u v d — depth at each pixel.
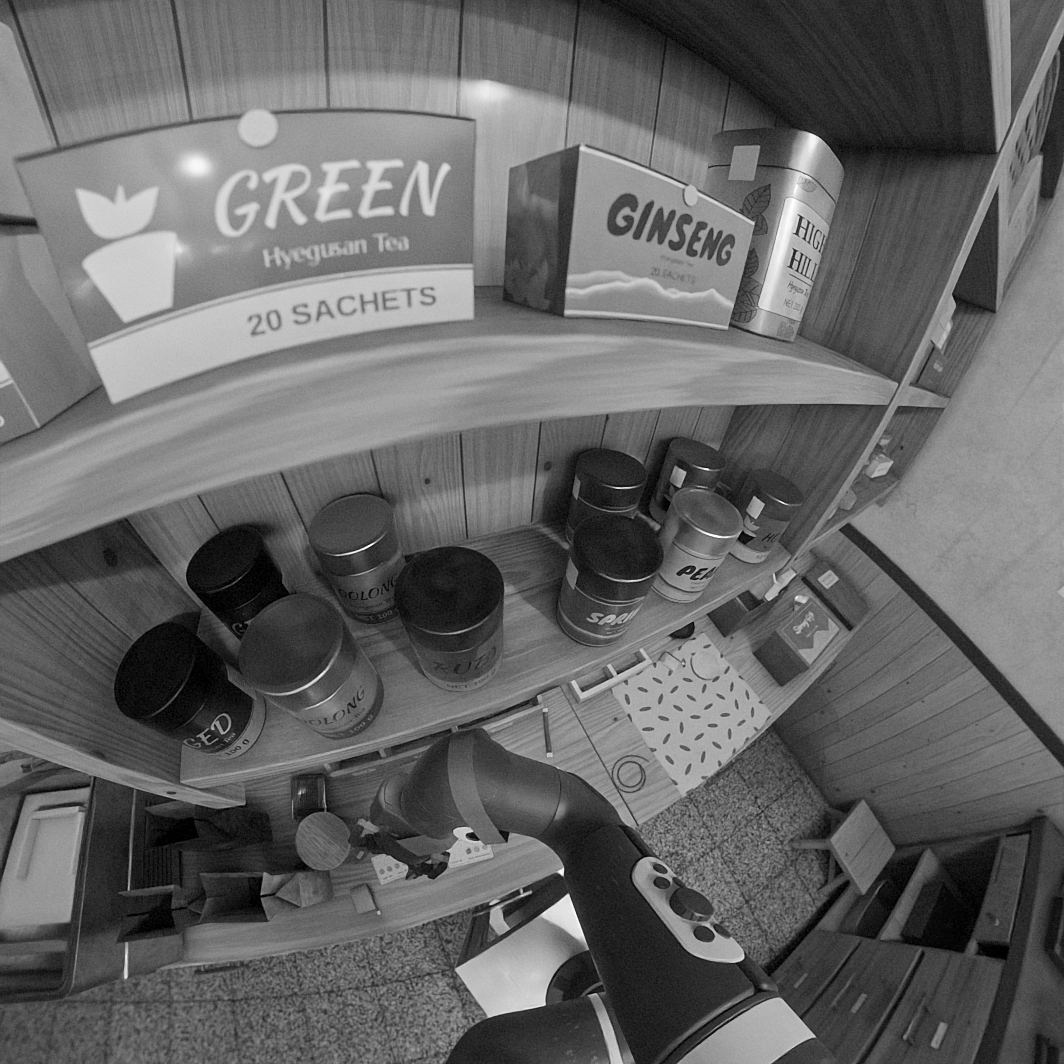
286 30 0.073
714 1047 0.056
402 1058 0.424
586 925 0.162
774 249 0.160
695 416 0.478
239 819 0.382
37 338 0.050
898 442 0.732
